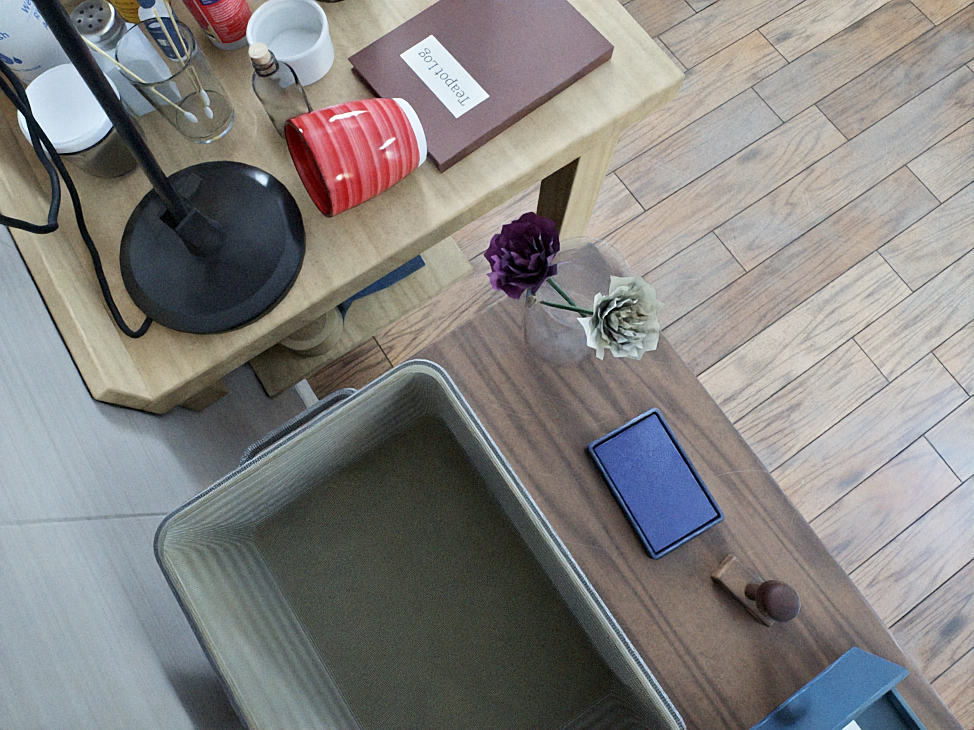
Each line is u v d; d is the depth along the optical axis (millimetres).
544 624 403
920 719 390
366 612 407
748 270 1314
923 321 1281
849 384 1251
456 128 528
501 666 397
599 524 424
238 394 791
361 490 426
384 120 467
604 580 415
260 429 787
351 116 457
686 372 449
